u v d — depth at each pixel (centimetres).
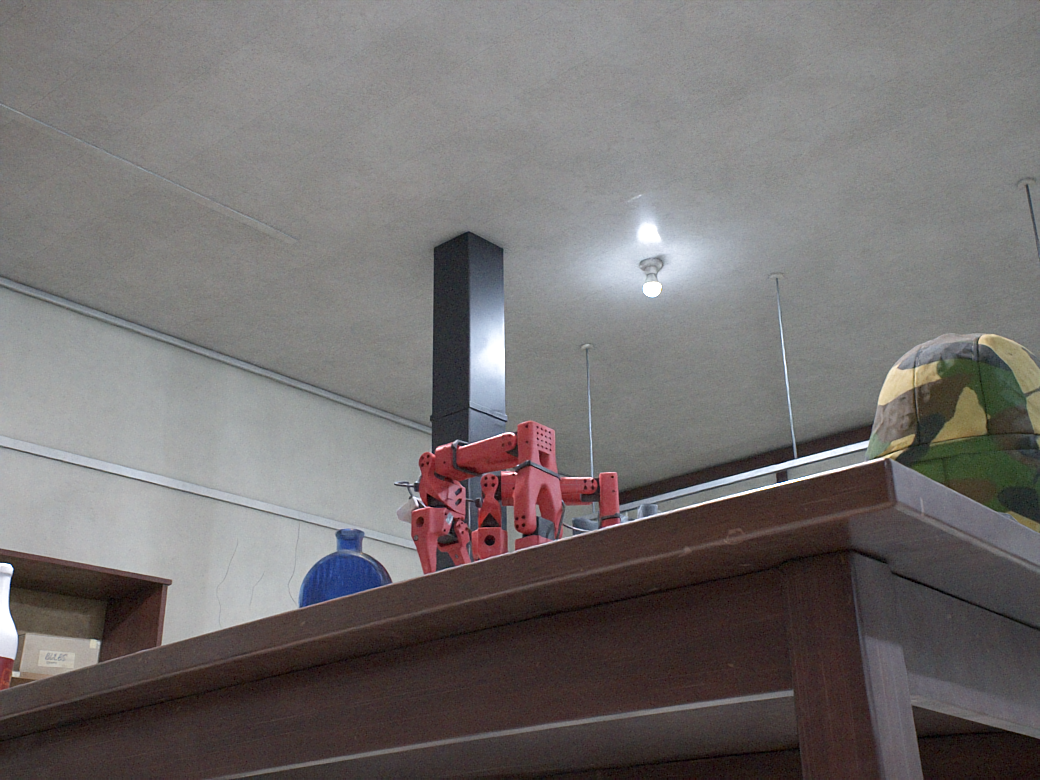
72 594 507.4
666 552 93.9
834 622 91.1
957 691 100.7
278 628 121.9
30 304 533.7
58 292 537.5
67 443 528.2
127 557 534.0
